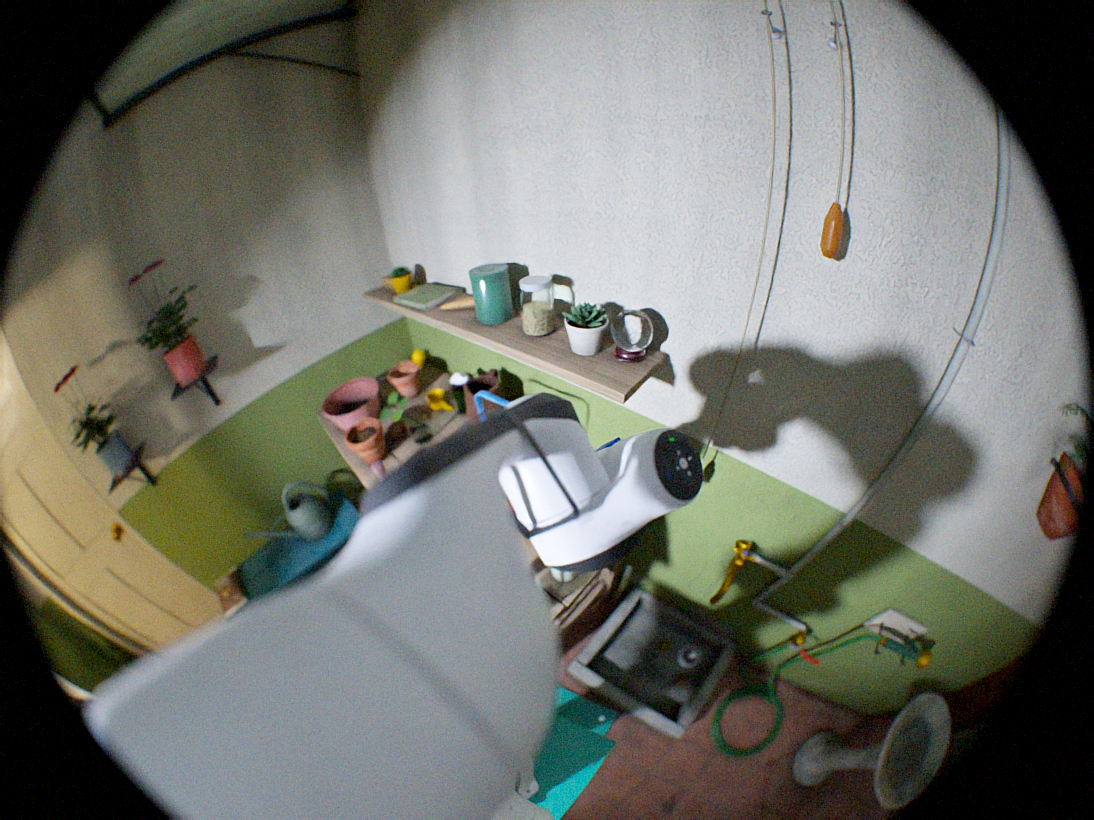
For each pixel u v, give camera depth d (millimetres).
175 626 776
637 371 589
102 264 325
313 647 54
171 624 756
